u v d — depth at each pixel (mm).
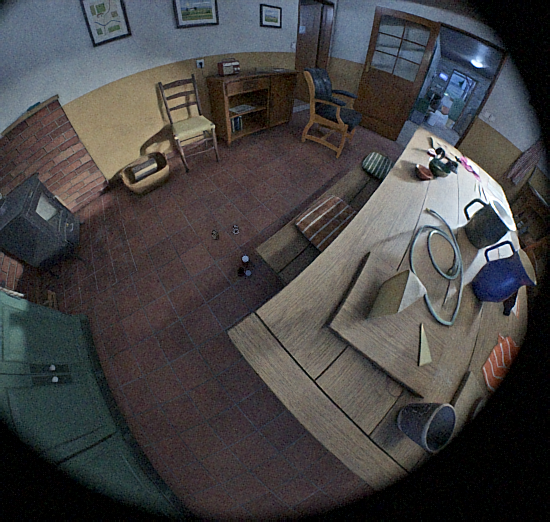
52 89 784
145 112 1471
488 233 224
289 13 1384
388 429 105
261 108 1919
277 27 1471
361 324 242
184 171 1800
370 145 2038
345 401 169
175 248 1232
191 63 1384
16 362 234
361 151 1929
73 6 462
